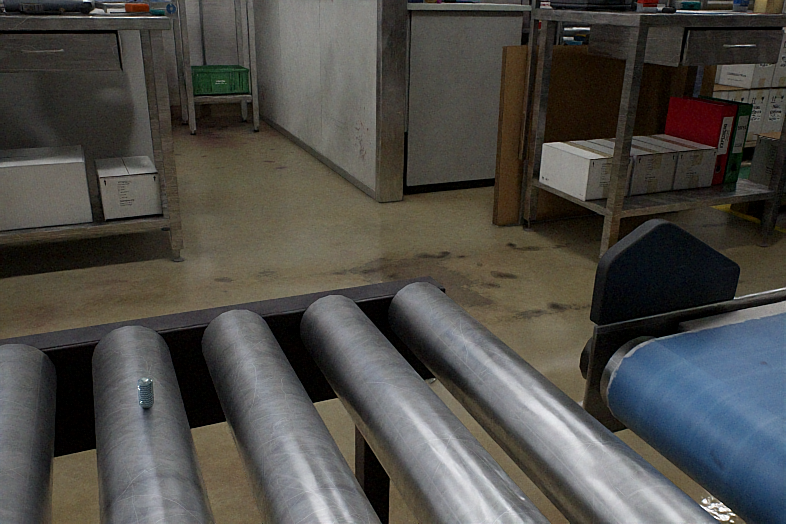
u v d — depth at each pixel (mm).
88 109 2921
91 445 493
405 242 2849
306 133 4378
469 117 3478
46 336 476
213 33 5327
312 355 496
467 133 3505
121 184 2474
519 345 2035
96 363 443
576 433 364
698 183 2782
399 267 2590
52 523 1331
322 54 3884
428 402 388
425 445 356
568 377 1871
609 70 3036
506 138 2940
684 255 478
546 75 2767
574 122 3050
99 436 375
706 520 305
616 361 461
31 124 2858
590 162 2533
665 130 3020
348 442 1584
